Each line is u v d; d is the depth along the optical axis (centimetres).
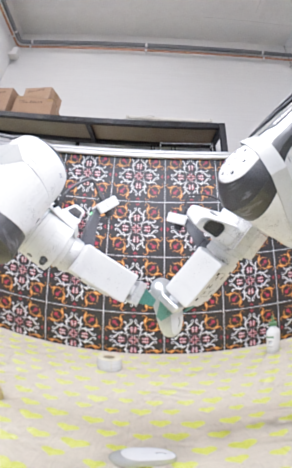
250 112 222.6
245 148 31.4
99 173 118.7
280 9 238.5
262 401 29.4
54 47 242.1
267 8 238.3
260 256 100.0
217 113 219.4
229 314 84.0
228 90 235.0
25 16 241.0
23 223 22.9
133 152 124.6
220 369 55.1
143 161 124.5
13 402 17.6
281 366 49.2
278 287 91.1
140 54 252.6
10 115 161.0
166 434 17.9
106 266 31.1
